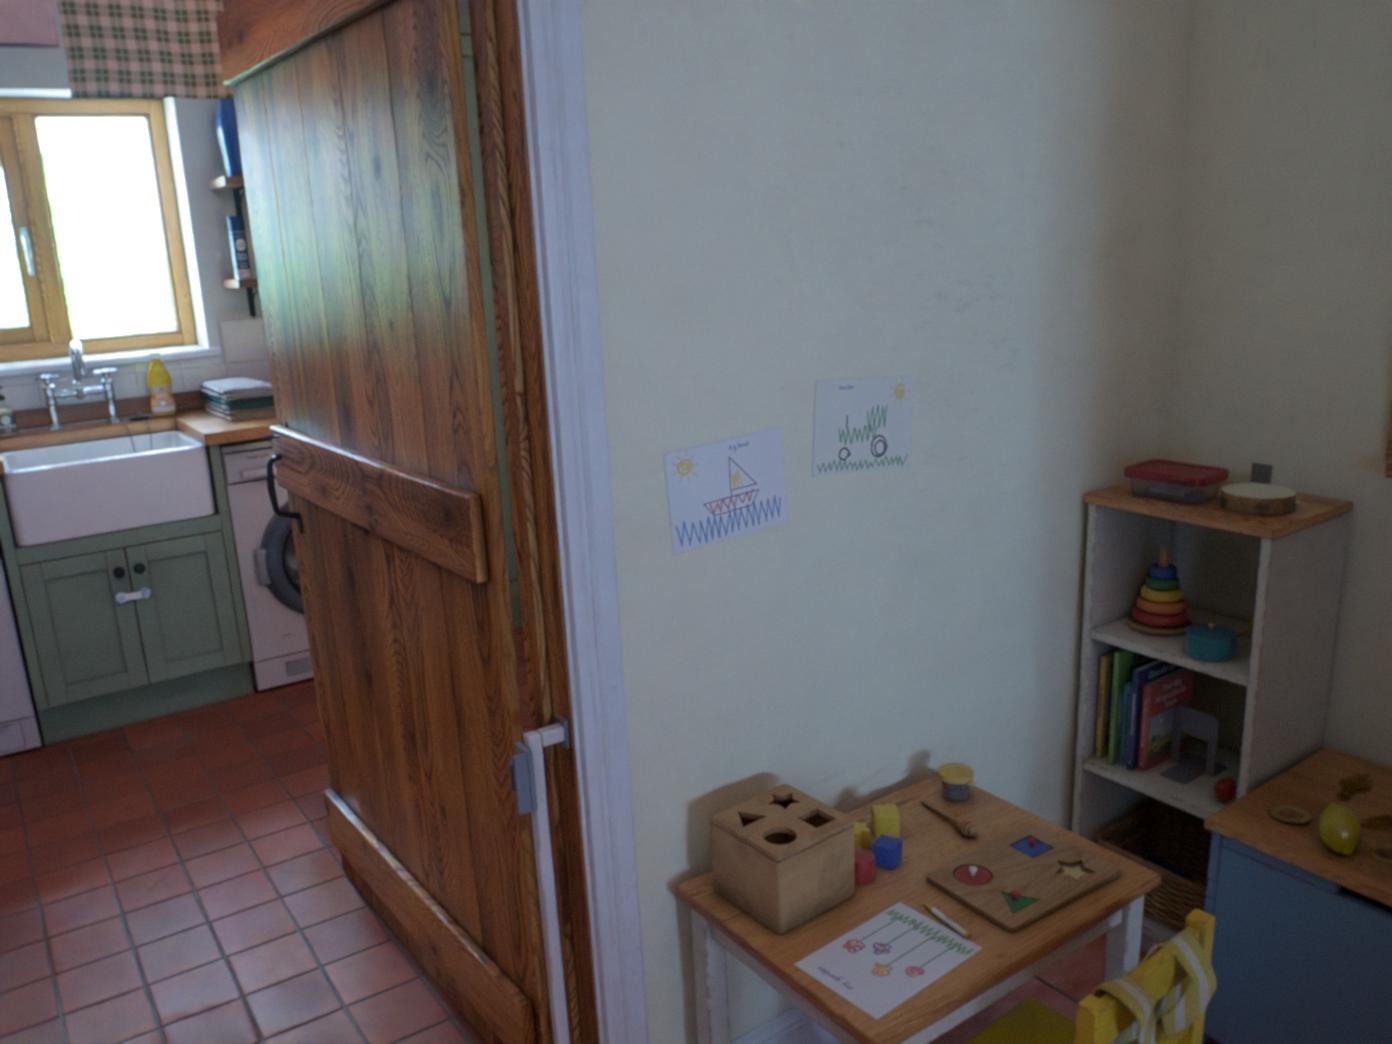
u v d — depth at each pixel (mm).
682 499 1567
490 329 3899
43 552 3210
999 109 1787
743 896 1573
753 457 1626
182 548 3435
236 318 3961
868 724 1879
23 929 2421
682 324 1514
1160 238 2100
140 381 3819
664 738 1631
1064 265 1951
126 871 2646
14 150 3631
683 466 1557
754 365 1597
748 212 1541
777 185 1561
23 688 3274
